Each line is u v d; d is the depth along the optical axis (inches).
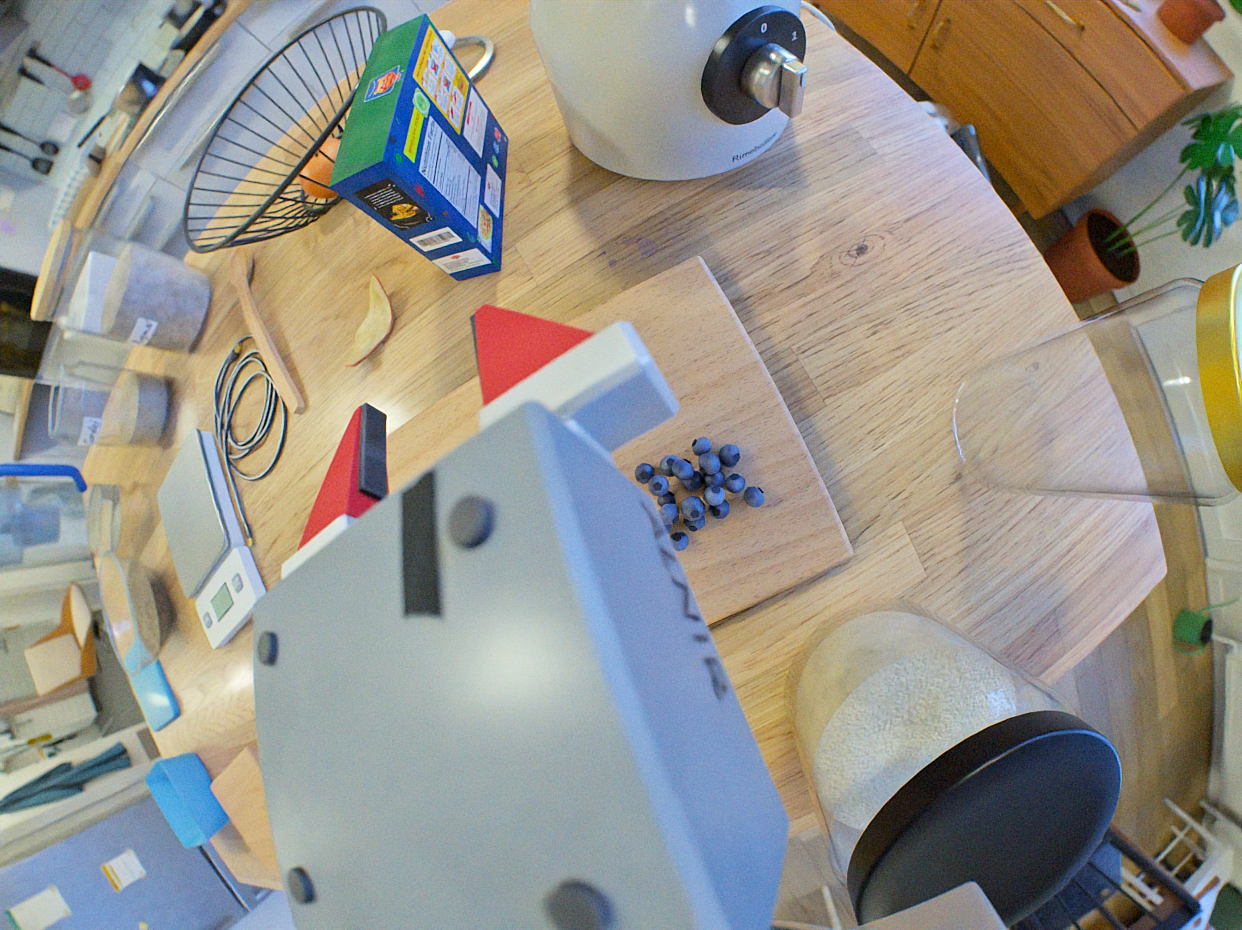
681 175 9.23
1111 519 7.73
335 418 11.69
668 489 9.21
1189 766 27.91
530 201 10.62
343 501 3.28
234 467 12.56
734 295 9.68
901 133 8.81
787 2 5.11
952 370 8.74
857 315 9.17
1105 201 28.85
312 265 12.13
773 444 8.84
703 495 8.45
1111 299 34.89
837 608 9.22
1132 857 15.25
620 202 10.17
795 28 5.50
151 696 14.77
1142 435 34.18
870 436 9.13
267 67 8.92
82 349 35.46
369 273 11.58
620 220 10.17
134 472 15.08
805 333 9.39
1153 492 33.68
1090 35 11.90
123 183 24.69
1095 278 29.83
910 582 8.91
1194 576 31.16
